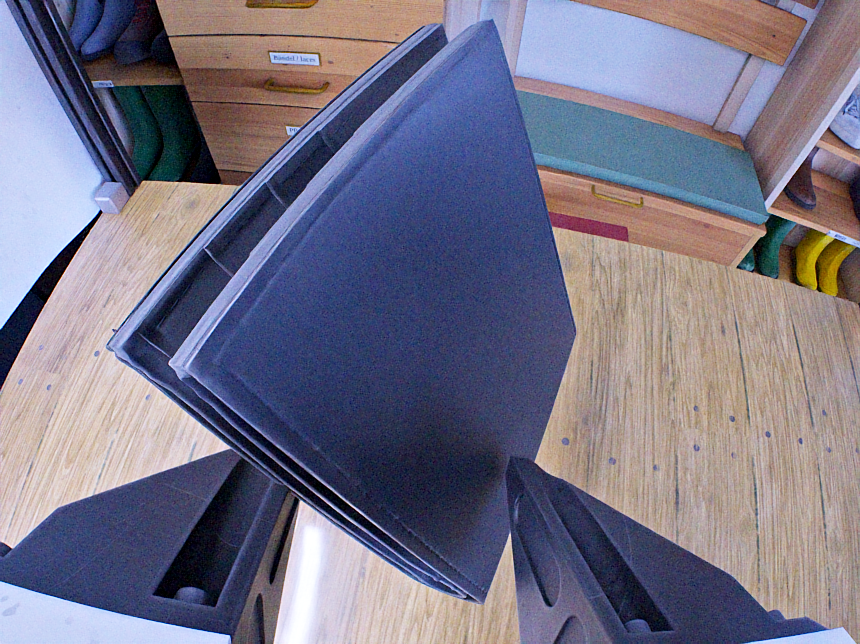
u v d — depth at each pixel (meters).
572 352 0.295
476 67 0.079
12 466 0.226
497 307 0.099
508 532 0.122
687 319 0.316
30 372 0.254
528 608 0.083
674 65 1.040
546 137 0.973
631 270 0.330
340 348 0.060
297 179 0.063
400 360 0.071
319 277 0.055
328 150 0.067
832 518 0.260
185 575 0.055
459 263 0.083
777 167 0.977
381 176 0.062
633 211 1.031
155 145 1.301
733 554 0.247
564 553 0.074
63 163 0.268
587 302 0.313
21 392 0.247
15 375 0.251
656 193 0.978
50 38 0.199
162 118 1.180
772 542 0.251
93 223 0.868
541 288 0.121
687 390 0.291
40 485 0.225
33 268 0.279
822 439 0.285
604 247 0.337
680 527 0.252
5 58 0.192
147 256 0.301
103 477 0.232
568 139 0.978
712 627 0.060
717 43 0.955
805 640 0.057
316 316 0.055
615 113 1.050
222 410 0.050
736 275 0.340
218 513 0.068
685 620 0.061
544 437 0.269
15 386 0.248
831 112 0.774
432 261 0.075
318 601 0.220
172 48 0.744
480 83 0.081
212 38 0.726
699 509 0.257
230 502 0.072
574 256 0.330
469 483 0.097
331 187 0.054
